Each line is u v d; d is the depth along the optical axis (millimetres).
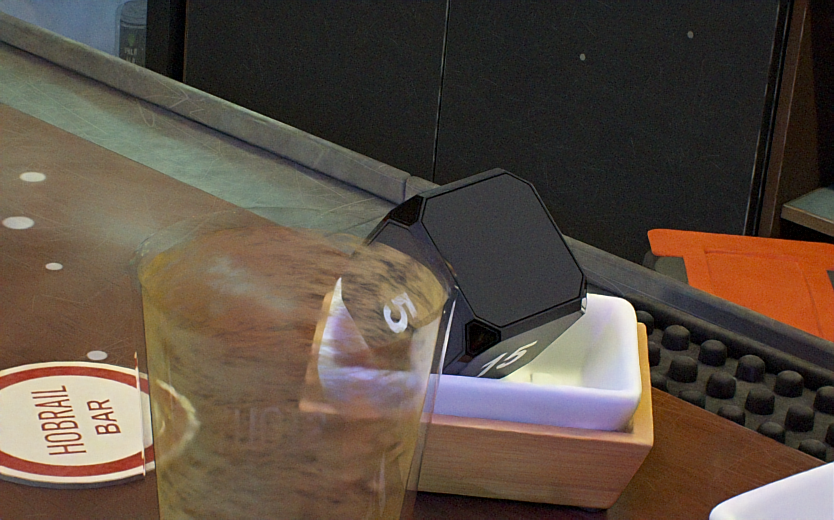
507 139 2850
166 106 1170
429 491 760
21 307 875
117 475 753
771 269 2433
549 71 2774
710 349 922
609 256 995
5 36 1249
